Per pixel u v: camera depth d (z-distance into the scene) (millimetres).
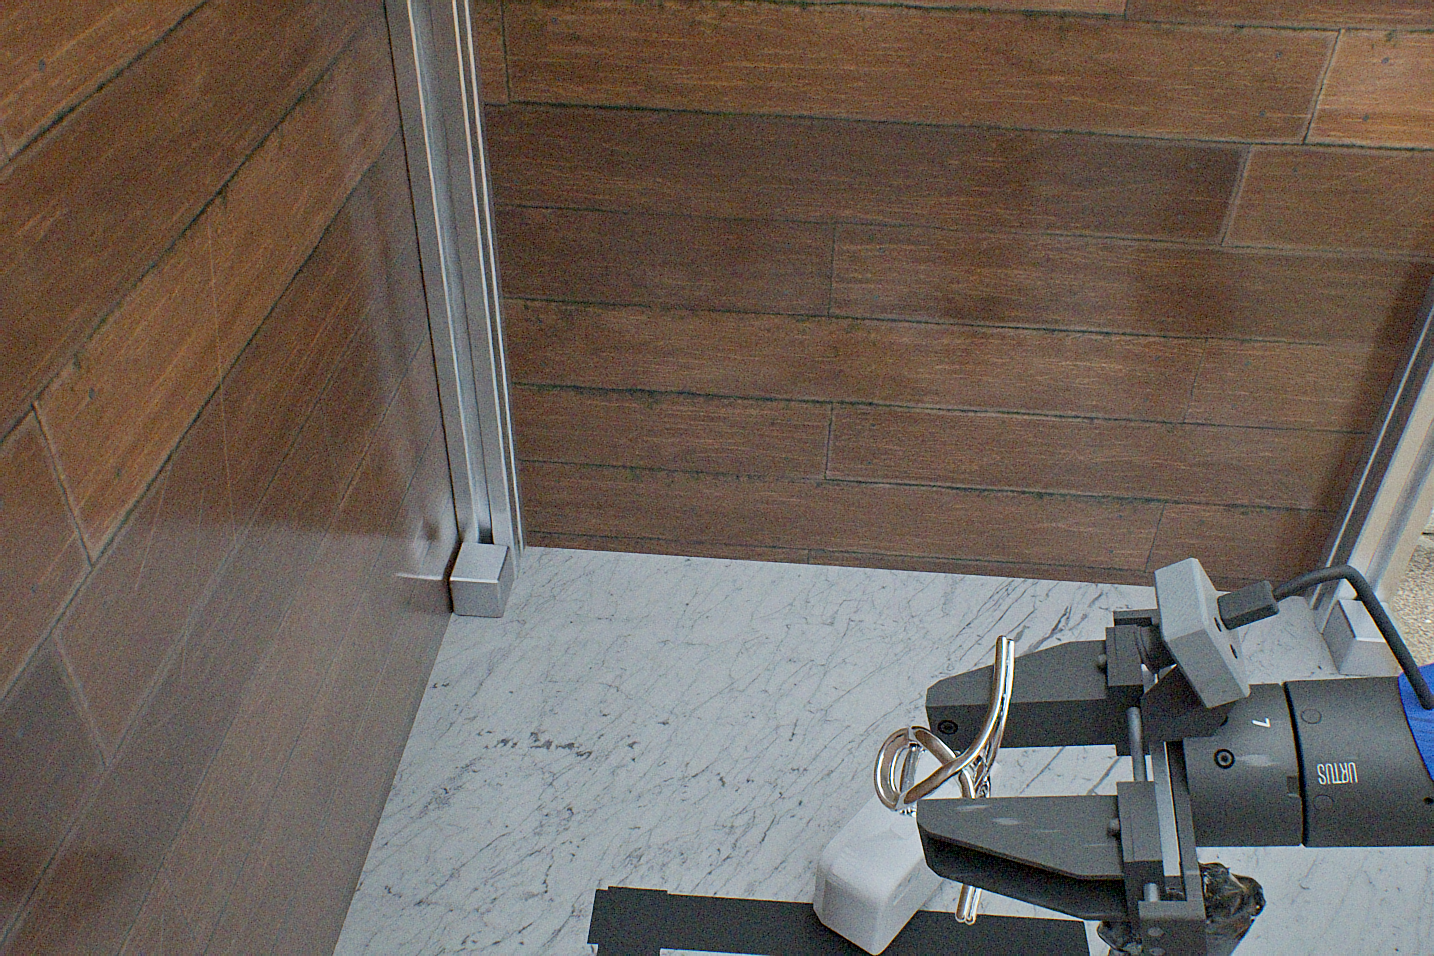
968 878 461
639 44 736
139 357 456
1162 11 704
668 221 803
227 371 528
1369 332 815
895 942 718
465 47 716
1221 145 748
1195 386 849
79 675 429
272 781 603
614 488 937
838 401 877
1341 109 730
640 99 756
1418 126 733
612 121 766
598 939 715
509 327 859
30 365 391
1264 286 801
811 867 756
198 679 518
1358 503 879
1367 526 860
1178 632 412
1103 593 951
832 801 794
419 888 738
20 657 395
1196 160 755
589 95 757
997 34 718
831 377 865
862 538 949
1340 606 895
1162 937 410
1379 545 880
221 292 518
